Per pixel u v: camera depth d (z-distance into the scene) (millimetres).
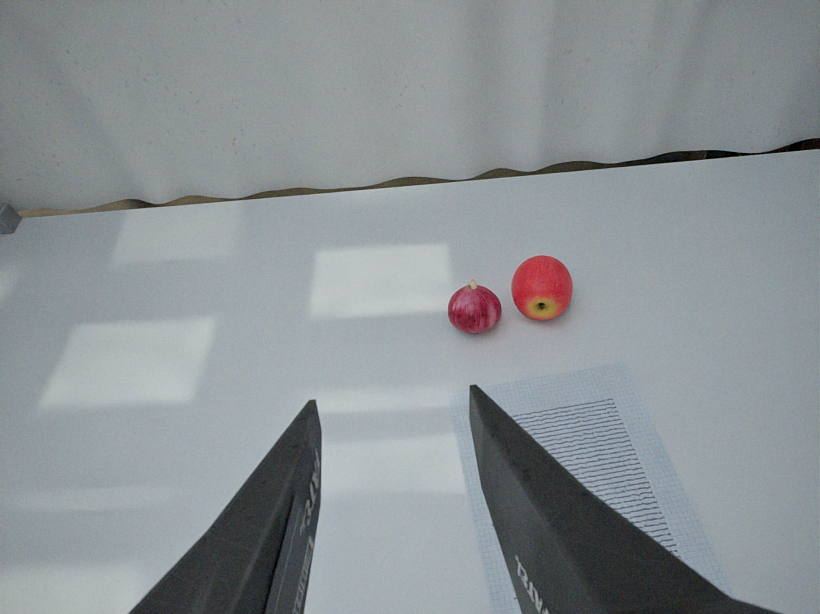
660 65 718
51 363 688
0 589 526
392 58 703
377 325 684
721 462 544
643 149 827
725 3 668
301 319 700
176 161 821
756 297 664
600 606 65
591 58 717
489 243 757
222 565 74
